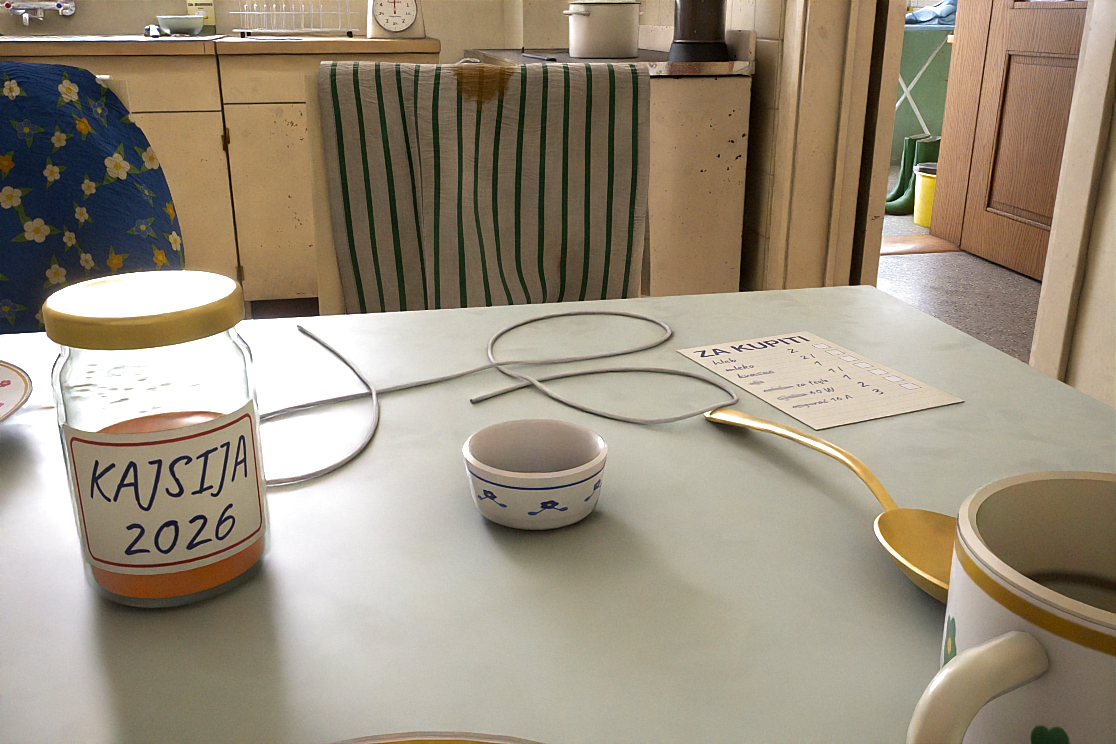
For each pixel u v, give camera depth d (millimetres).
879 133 2281
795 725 321
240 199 3092
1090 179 1360
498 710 328
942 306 3514
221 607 385
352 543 431
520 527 435
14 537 436
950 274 3940
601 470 442
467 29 3619
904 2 2191
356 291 1263
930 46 6427
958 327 3281
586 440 467
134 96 2938
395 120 1201
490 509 437
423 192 1205
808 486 483
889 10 2194
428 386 611
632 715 326
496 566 413
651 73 2251
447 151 1181
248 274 3170
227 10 3437
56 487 481
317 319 743
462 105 1190
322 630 370
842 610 383
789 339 696
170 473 363
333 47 2983
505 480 425
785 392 599
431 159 1185
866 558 419
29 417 564
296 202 3130
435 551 425
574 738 316
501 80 1202
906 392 600
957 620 246
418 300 1260
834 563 416
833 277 2354
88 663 352
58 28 3349
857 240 2408
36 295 1126
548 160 1226
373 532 440
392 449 523
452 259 1198
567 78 1197
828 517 453
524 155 1232
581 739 315
